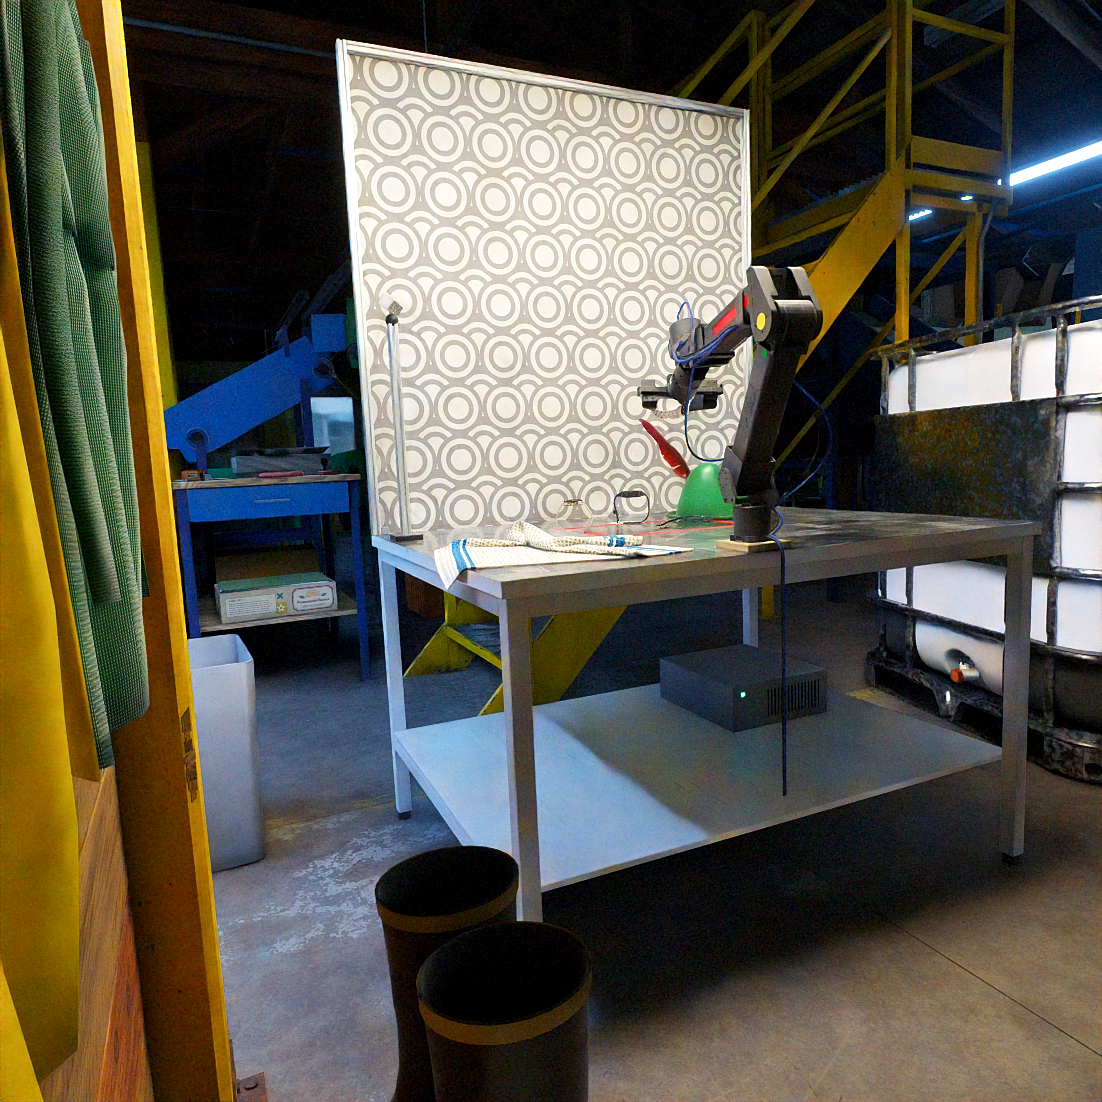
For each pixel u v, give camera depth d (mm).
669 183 2087
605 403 2070
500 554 1325
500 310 1926
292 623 4416
